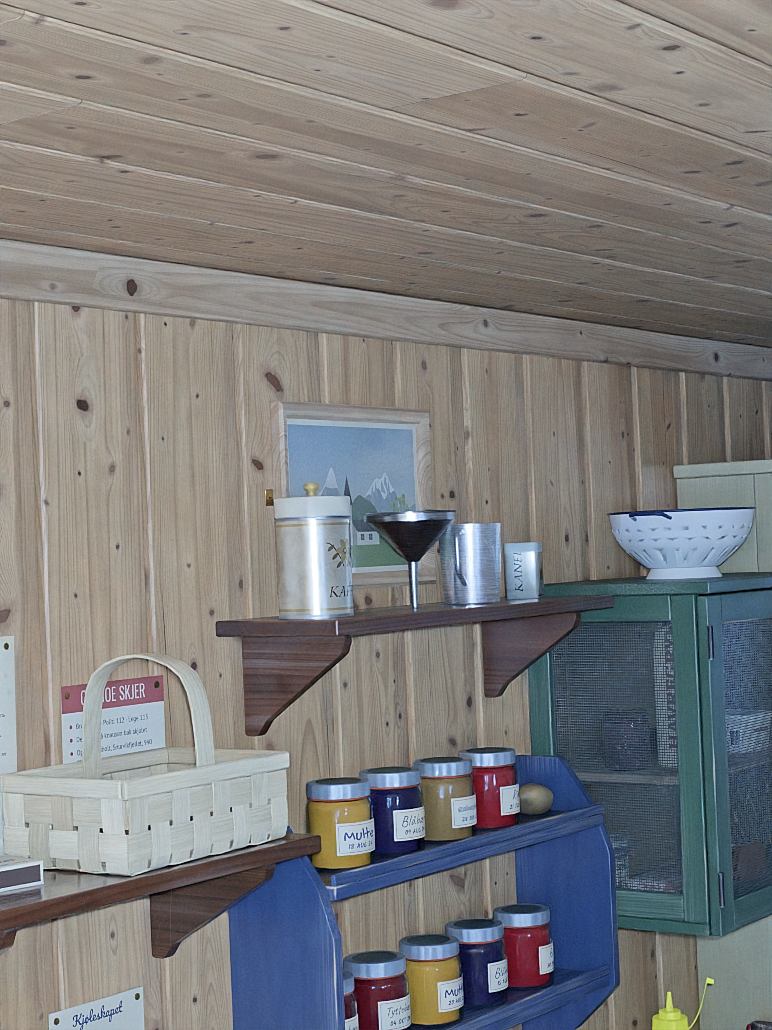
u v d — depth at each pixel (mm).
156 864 1961
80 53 1333
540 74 1448
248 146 1663
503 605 2533
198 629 2336
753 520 3277
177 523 2313
